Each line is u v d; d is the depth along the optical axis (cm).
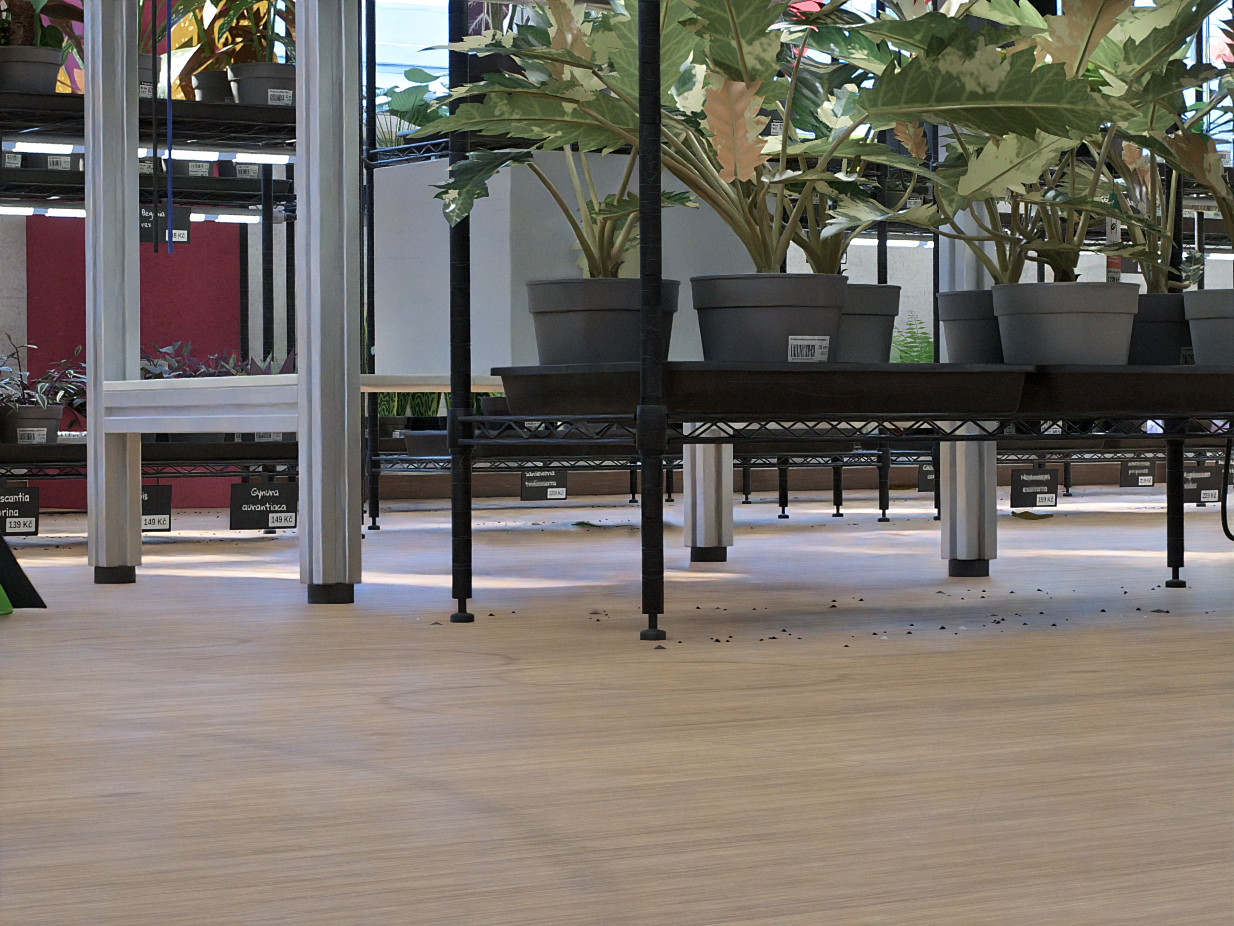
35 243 716.5
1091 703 196.4
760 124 270.8
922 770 159.0
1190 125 324.1
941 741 173.5
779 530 527.5
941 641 253.9
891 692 205.6
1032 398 288.9
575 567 392.8
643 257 257.3
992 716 188.2
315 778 157.1
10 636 267.2
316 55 312.4
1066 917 111.1
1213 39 808.4
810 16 278.2
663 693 206.1
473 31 550.2
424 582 357.0
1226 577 356.0
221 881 121.4
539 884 120.1
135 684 216.0
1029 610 295.4
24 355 721.2
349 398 314.6
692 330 359.3
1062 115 269.2
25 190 623.8
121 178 359.1
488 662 234.4
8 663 236.1
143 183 622.4
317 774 158.9
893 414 271.8
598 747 171.5
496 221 347.7
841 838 133.0
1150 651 241.0
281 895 117.7
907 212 280.5
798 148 284.7
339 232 315.0
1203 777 154.8
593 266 281.3
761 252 274.2
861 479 863.8
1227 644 248.0
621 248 282.8
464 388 282.4
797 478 850.9
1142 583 344.0
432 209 359.6
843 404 272.2
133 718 190.4
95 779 157.2
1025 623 273.4
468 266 282.7
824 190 286.2
